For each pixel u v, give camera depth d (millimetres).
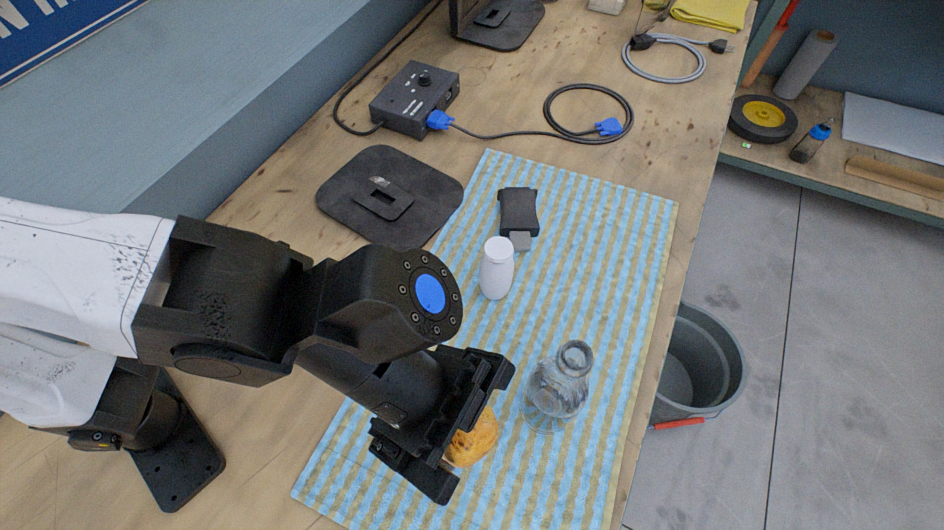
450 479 289
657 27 957
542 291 598
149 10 504
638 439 496
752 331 1414
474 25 953
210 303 221
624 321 571
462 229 657
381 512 457
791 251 1581
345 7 790
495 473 475
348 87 856
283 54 703
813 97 1785
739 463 1203
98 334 208
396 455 330
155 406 462
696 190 698
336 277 242
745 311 1453
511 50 909
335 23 783
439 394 312
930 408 1275
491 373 321
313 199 699
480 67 886
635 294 593
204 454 484
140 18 499
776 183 1760
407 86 782
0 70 407
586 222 661
